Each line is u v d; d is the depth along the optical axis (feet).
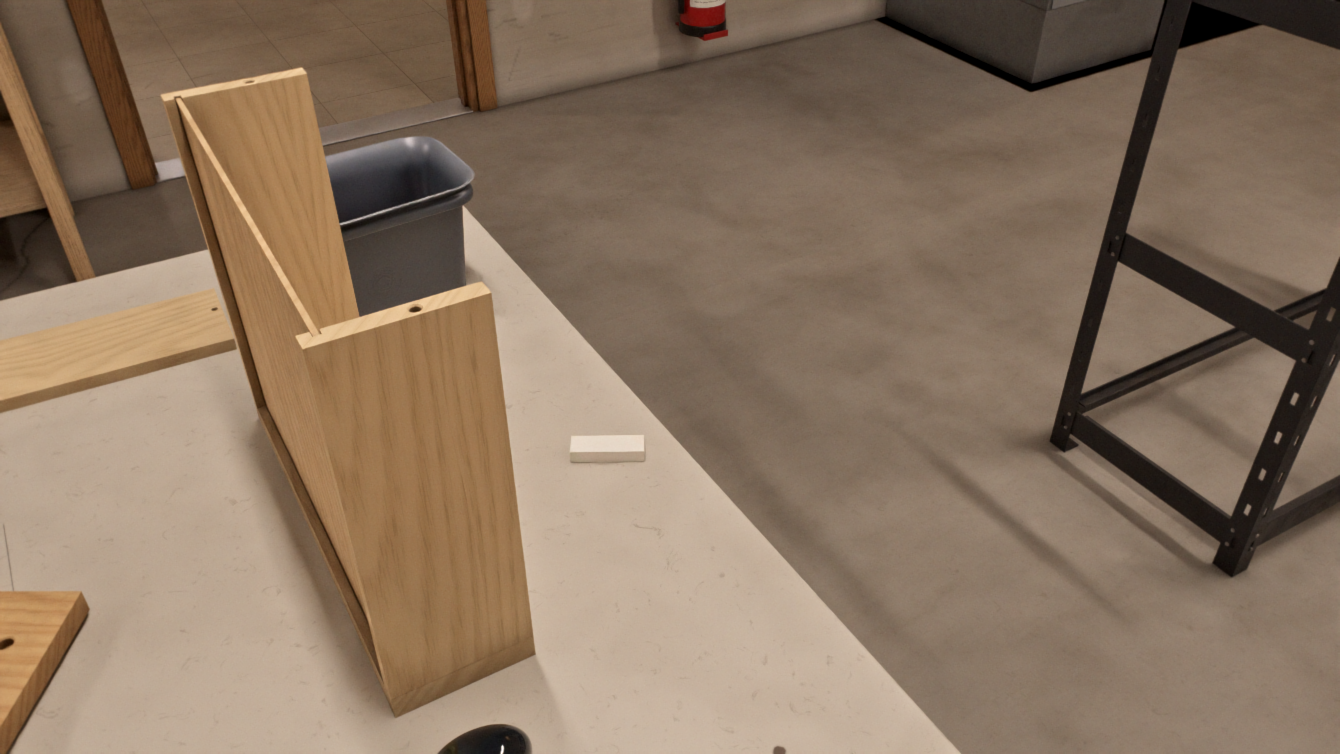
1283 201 9.581
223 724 2.379
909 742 2.327
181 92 2.629
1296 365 5.425
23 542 2.816
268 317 2.354
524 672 2.476
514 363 3.401
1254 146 10.428
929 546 6.372
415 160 3.627
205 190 2.689
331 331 1.839
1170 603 6.030
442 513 2.144
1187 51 12.315
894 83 11.728
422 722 2.376
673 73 12.006
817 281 8.643
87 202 9.744
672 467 3.015
